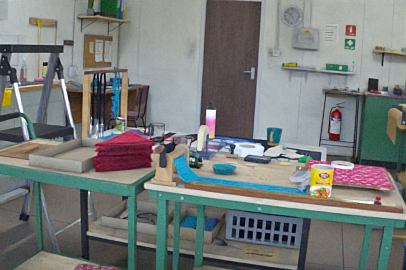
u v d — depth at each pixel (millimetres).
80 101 5764
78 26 5615
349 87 6046
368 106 5443
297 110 6273
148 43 6663
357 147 6138
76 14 5528
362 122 5740
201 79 6559
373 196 1537
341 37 5970
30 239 2894
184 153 1695
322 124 5816
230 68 6434
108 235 2395
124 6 6193
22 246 2773
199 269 2124
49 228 2541
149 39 6650
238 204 1500
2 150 1972
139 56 6728
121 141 1806
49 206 3556
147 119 6846
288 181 1686
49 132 2701
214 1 6342
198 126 6667
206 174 1723
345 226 3507
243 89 6434
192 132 6700
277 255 2273
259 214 2374
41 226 2366
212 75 6514
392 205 1381
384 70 5890
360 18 5865
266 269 2193
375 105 5419
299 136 6320
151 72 6719
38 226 2356
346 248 3077
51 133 2695
